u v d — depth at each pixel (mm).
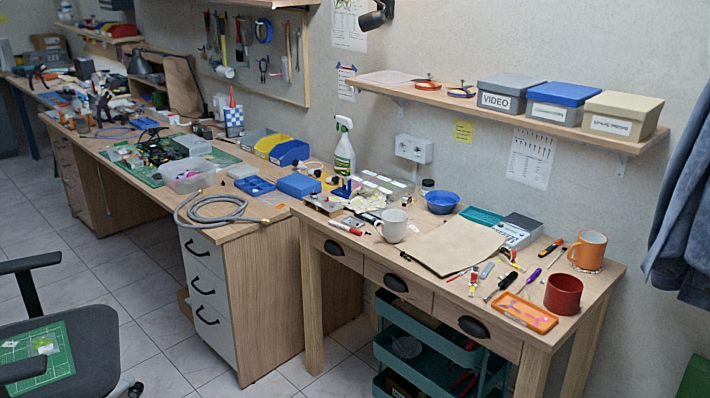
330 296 2266
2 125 4239
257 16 2382
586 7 1349
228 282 1814
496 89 1393
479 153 1740
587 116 1237
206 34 2716
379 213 1713
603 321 1595
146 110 3131
